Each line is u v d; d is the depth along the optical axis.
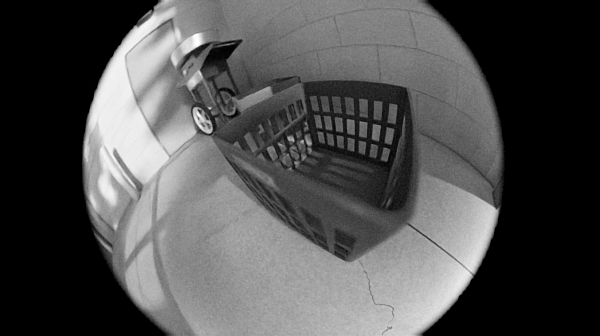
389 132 0.509
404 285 0.133
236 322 0.144
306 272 0.247
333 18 0.365
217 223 0.413
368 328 0.083
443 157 0.305
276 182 0.126
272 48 0.866
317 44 0.579
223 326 0.122
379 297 0.142
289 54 0.801
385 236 0.064
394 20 0.171
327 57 0.609
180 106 1.218
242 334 0.110
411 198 0.057
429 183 0.279
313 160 0.507
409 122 0.129
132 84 0.484
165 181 0.858
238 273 0.268
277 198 0.177
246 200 0.461
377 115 0.623
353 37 0.397
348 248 0.134
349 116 0.361
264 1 0.439
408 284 0.128
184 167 0.883
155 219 0.516
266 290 0.226
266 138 0.645
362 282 0.189
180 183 0.716
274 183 0.133
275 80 0.781
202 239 0.370
